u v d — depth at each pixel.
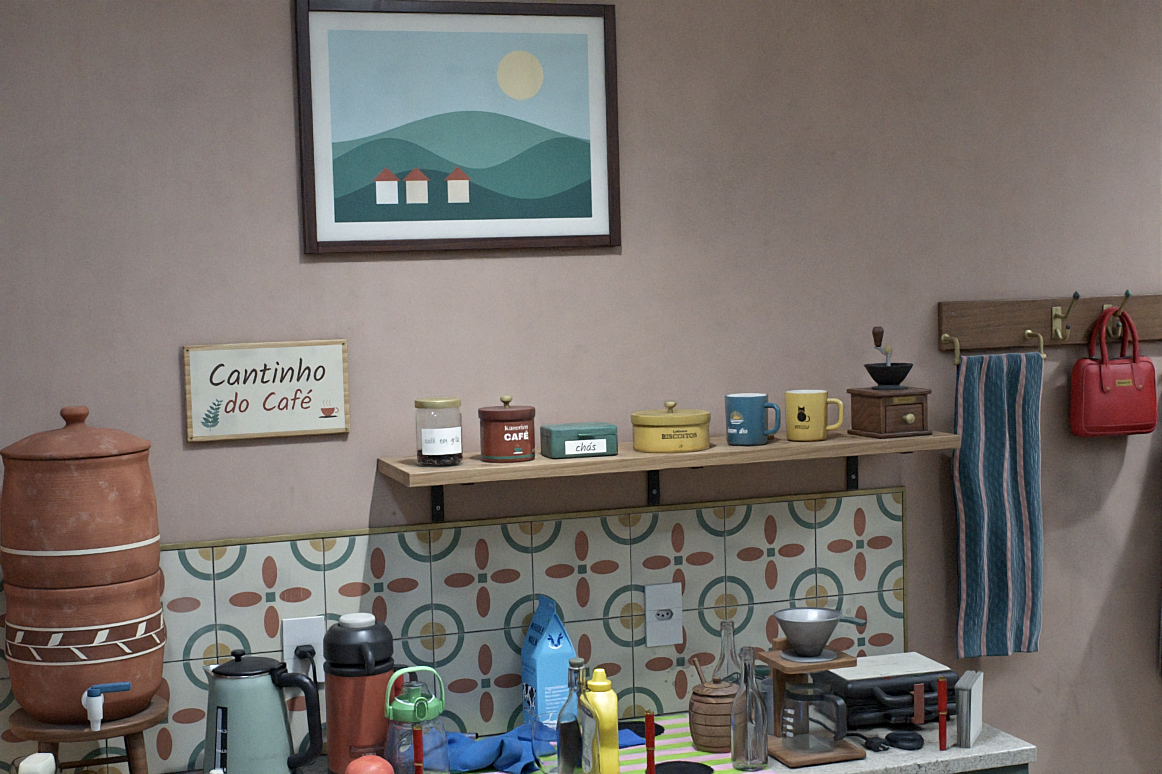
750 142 3.365
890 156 3.467
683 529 3.362
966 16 3.502
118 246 2.991
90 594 2.732
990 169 3.544
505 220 3.201
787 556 3.438
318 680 3.136
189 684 3.070
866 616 3.505
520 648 3.268
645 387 3.327
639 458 3.063
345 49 3.084
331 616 3.146
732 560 3.400
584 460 3.037
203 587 3.067
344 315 3.127
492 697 3.256
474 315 3.207
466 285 3.198
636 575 3.336
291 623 3.113
